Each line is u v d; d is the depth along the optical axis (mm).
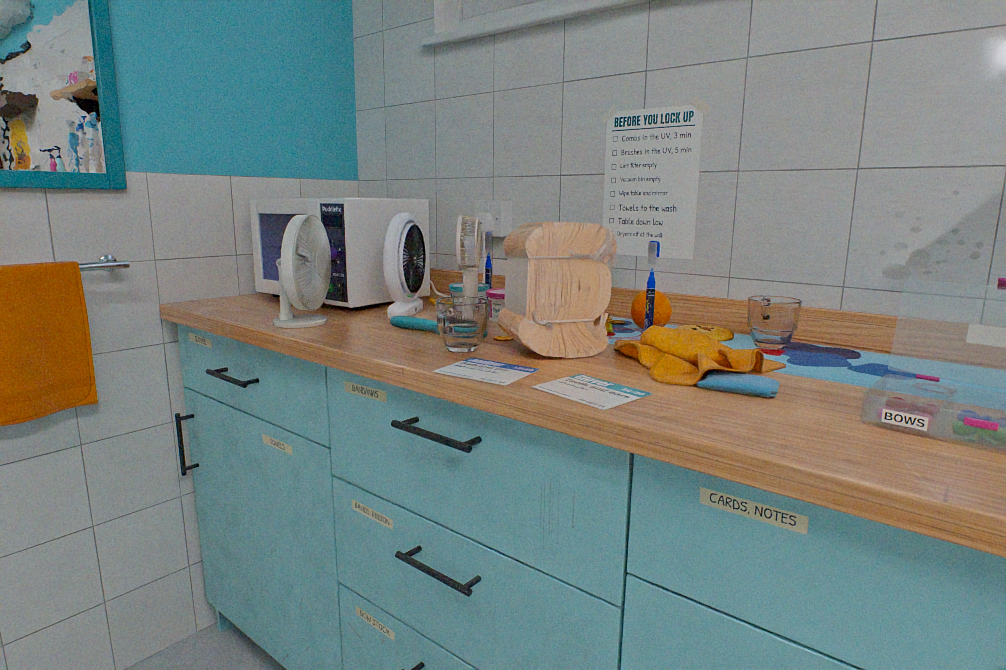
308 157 1700
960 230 946
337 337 1087
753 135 1117
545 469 802
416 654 1049
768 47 1078
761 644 650
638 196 1277
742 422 678
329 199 1301
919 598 548
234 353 1293
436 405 917
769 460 582
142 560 1499
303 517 1218
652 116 1231
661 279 1276
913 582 549
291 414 1185
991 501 496
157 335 1455
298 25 1621
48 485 1319
